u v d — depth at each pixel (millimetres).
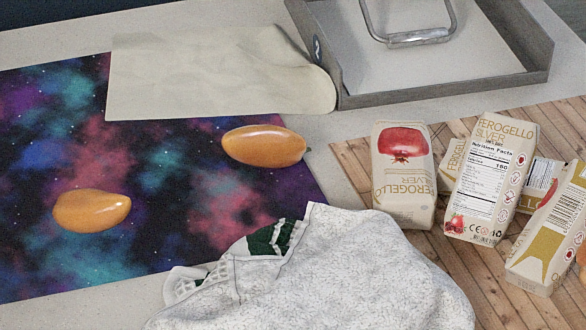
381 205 820
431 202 817
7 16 1439
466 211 803
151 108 960
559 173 837
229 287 769
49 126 941
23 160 906
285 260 778
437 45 1033
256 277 766
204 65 1010
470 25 1060
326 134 939
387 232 784
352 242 770
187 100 969
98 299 792
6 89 983
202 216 855
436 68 1004
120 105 963
